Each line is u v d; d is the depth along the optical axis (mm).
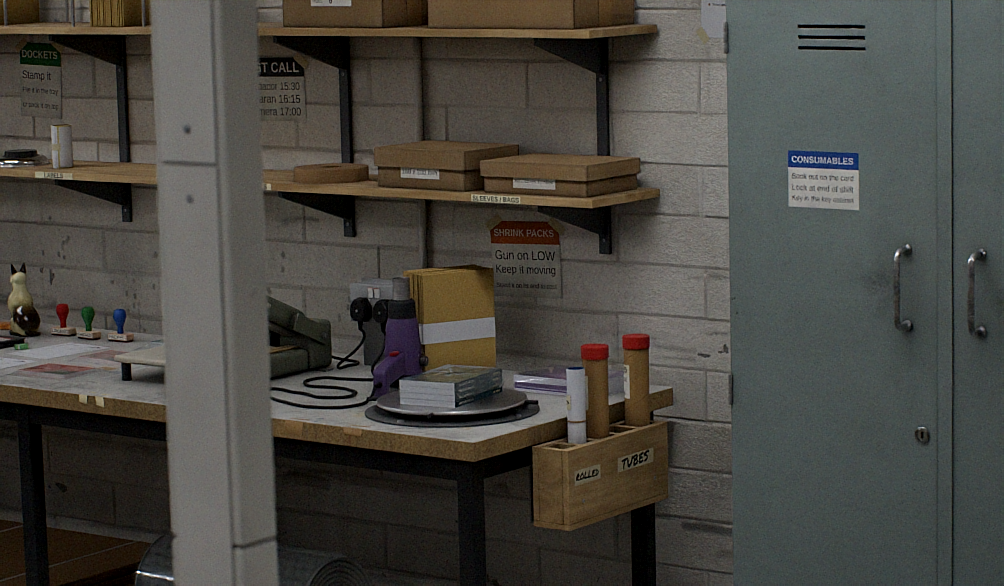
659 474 5647
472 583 5363
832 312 5064
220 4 2403
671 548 5950
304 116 6421
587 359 5485
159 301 6785
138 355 6056
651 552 5861
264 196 6531
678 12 5766
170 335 2487
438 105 6183
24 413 6074
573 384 5442
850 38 5480
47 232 6995
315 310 6479
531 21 5684
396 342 5876
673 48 5783
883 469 5041
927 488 4990
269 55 6467
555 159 5813
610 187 5745
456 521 6303
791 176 5079
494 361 6029
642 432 5585
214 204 2433
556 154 5930
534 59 6007
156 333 6805
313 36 6218
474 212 6157
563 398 5726
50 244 6994
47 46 6908
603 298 5975
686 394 5876
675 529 5938
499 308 6150
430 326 5940
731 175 5158
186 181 2450
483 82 6096
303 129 6430
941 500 4972
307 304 6492
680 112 5795
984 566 4939
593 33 5597
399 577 6428
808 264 5082
